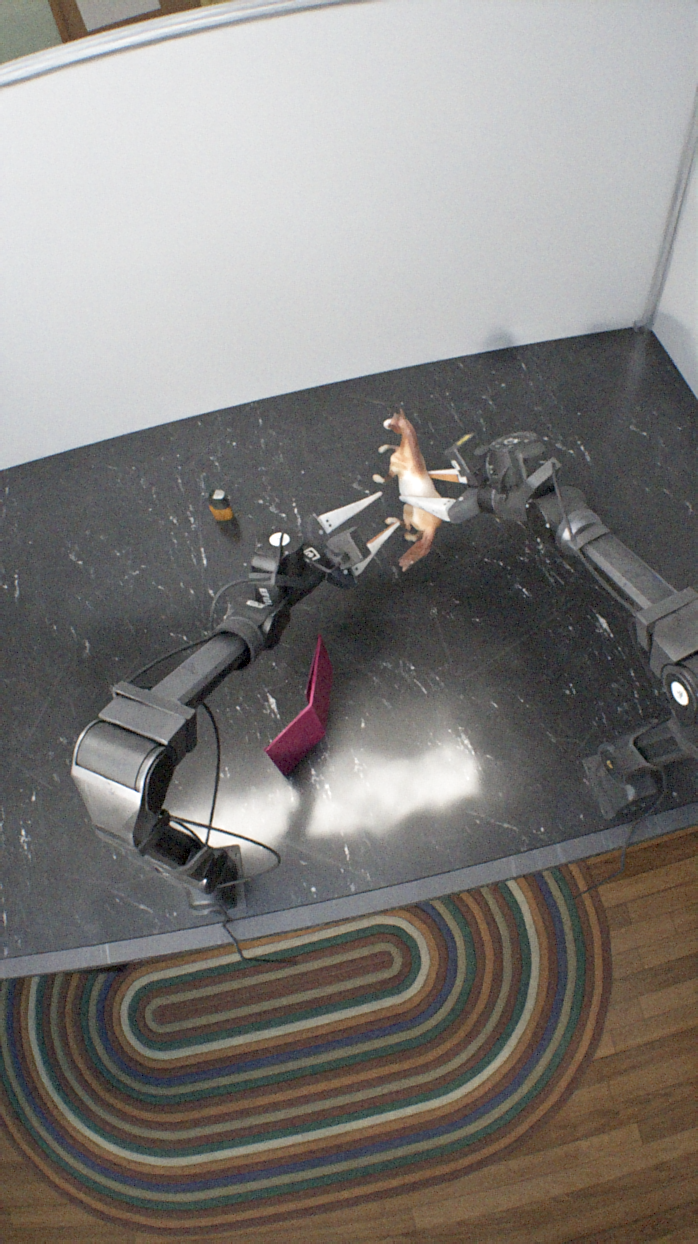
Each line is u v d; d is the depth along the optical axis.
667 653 0.651
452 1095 1.466
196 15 0.753
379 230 1.138
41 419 1.320
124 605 1.228
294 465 1.337
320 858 1.010
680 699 0.659
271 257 1.140
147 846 0.704
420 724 1.091
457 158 1.042
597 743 1.055
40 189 0.926
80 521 1.321
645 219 1.207
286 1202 1.377
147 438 1.403
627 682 1.094
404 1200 1.367
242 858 1.017
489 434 1.337
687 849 1.680
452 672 1.125
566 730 1.068
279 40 0.823
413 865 0.996
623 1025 1.508
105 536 1.300
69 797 1.076
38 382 1.241
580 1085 1.455
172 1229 1.351
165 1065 1.532
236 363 1.328
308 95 0.904
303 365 1.372
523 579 1.190
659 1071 1.450
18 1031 1.577
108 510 1.327
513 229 1.185
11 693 1.166
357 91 0.913
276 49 0.833
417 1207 1.358
